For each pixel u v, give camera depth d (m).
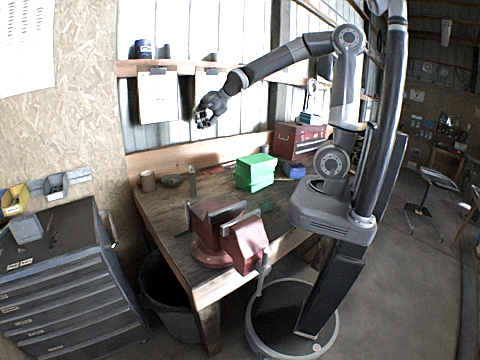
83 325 0.592
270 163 1.055
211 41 1.152
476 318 0.729
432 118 3.474
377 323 1.058
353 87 0.479
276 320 0.981
